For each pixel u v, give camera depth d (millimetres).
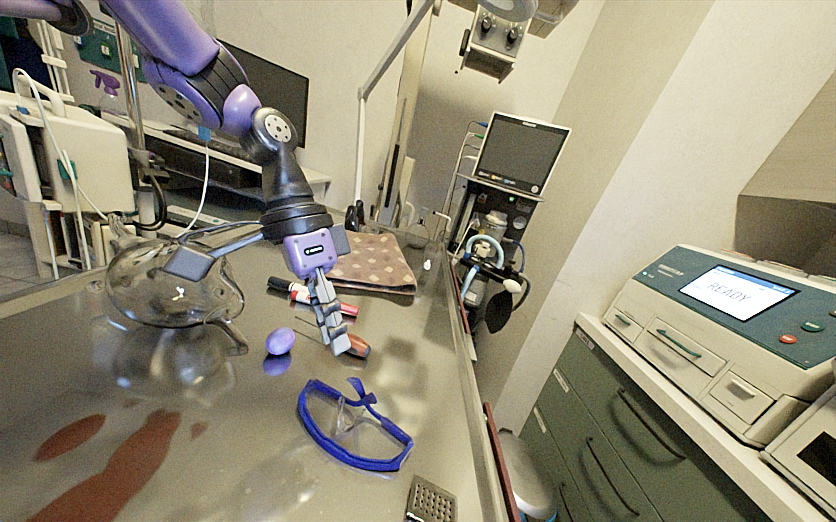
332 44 1521
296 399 333
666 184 991
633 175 982
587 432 1025
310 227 254
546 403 1262
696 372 790
